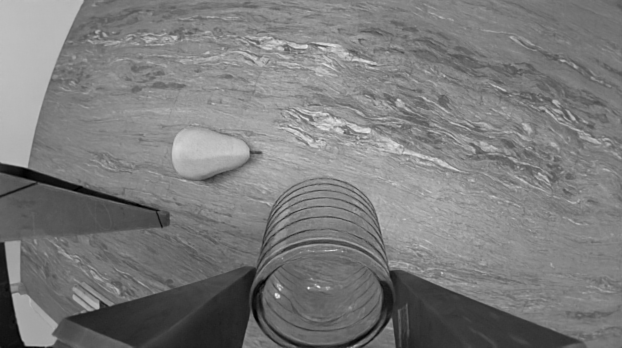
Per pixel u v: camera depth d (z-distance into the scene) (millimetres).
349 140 317
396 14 317
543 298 266
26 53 339
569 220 267
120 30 387
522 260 277
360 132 316
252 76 338
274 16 341
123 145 364
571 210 267
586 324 247
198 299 71
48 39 377
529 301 270
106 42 391
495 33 296
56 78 413
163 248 343
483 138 294
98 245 364
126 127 365
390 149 310
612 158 256
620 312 235
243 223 329
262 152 330
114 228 71
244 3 349
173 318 55
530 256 275
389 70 315
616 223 250
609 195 255
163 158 350
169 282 340
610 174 256
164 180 348
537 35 285
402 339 87
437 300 71
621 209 249
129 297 350
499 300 278
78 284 370
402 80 312
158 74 362
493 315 53
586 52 269
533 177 280
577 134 270
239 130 336
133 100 366
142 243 349
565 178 271
